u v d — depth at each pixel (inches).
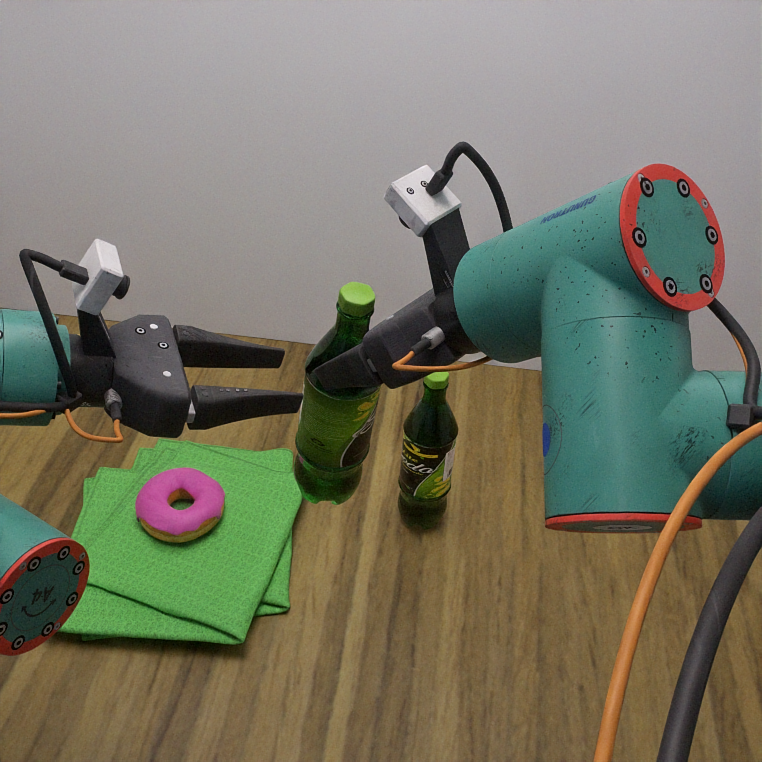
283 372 55.22
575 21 44.17
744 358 19.63
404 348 24.49
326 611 41.94
